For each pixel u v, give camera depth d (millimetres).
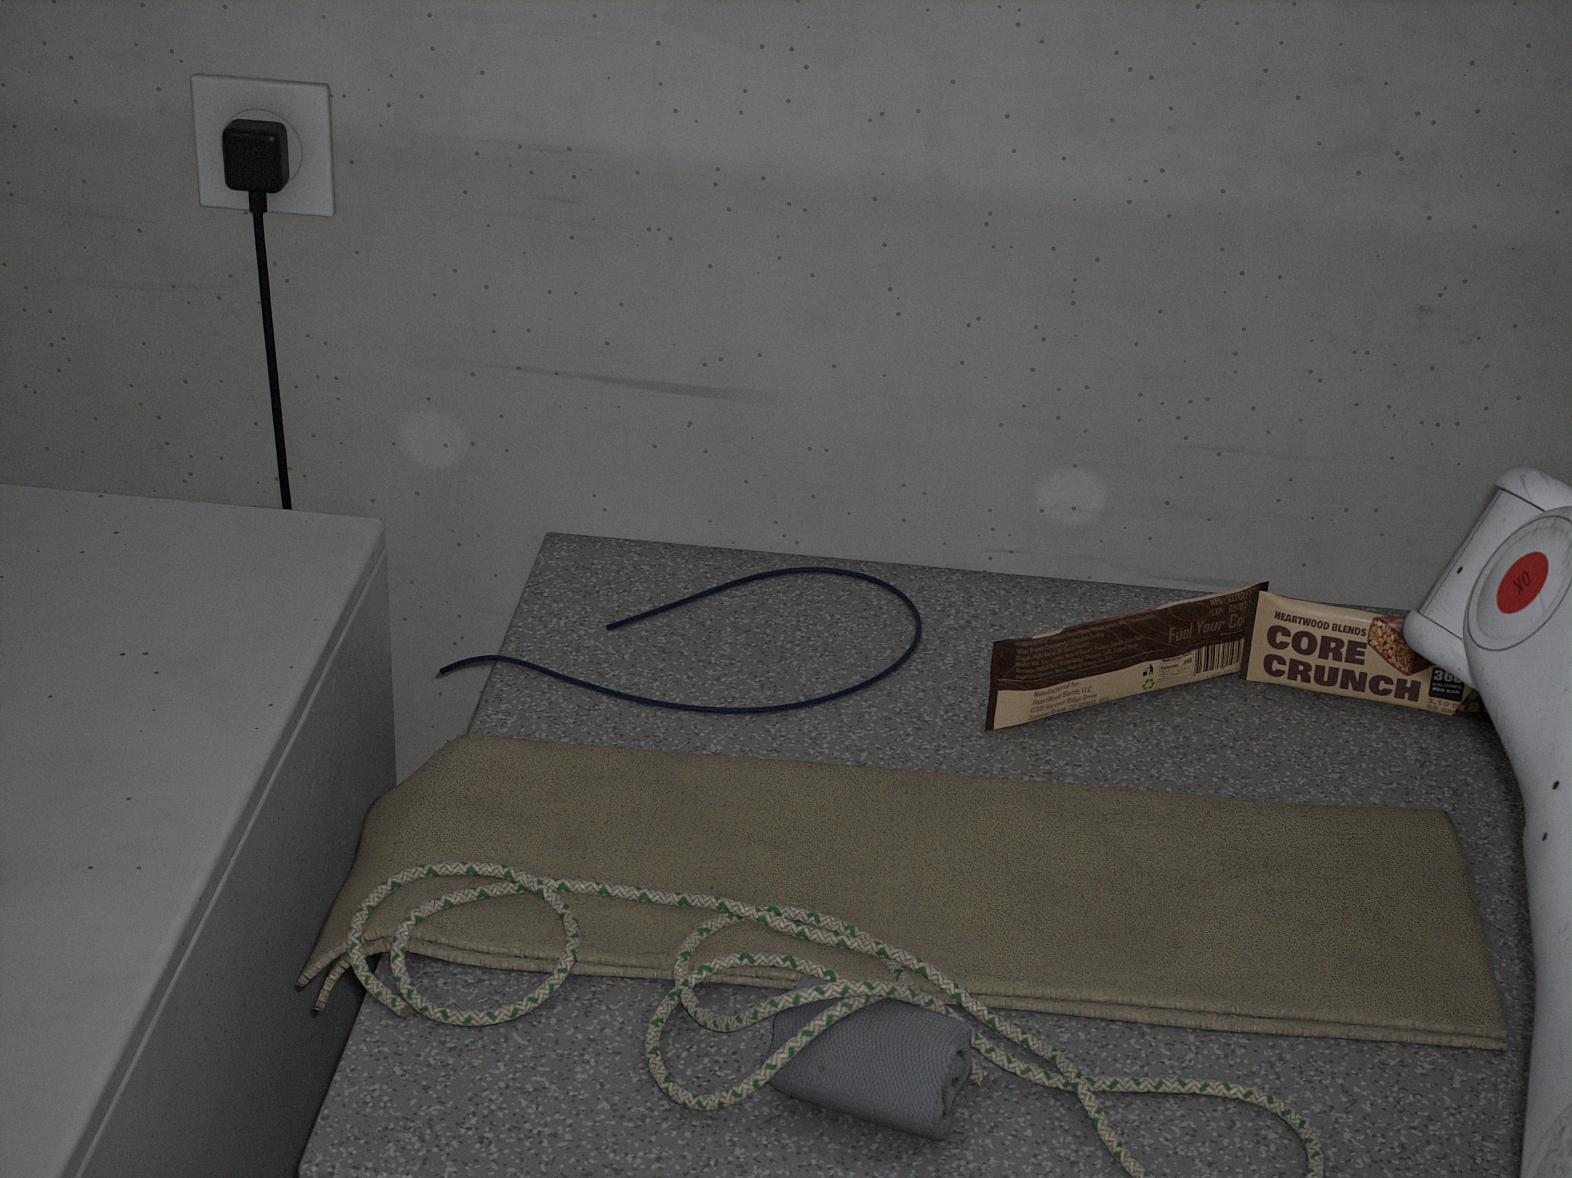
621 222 1649
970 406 1686
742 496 1736
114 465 1776
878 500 1726
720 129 1612
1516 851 1499
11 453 1781
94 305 1718
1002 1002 1363
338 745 1580
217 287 1702
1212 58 1557
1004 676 1563
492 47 1602
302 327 1710
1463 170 1574
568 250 1663
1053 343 1658
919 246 1636
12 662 1492
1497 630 1151
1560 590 1126
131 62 1632
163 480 1778
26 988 1256
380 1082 1300
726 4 1573
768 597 1700
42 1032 1230
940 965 1376
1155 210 1607
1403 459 1671
